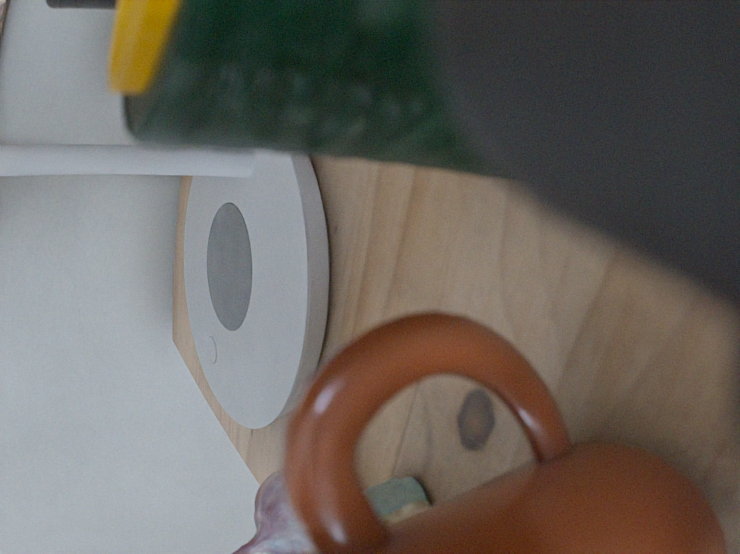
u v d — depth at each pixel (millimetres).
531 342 136
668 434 100
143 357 478
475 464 155
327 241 216
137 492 529
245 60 51
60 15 305
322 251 212
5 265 356
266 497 208
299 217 208
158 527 567
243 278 259
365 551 70
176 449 543
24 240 362
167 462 542
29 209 356
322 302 214
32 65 309
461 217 156
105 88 359
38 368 407
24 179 343
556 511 76
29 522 442
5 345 377
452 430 163
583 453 101
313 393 77
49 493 451
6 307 368
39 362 406
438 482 169
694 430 94
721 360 89
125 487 516
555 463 99
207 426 559
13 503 422
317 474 71
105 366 454
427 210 168
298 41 52
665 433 101
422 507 166
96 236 406
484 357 99
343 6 51
